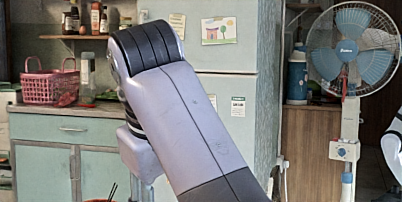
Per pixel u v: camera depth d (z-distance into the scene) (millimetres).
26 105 2556
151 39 460
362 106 5115
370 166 4373
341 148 2192
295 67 2775
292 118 2805
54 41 2980
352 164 2773
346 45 2115
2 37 2931
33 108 2487
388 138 2733
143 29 467
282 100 2886
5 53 2965
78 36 2692
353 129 2239
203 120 411
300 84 2784
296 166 2838
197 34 2060
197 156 391
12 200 2697
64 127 2470
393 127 2758
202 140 398
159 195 2216
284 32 2664
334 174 2784
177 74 439
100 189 2470
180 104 417
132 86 443
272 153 2703
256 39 1995
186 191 387
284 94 2983
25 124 2532
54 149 2512
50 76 2509
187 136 401
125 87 456
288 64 2816
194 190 381
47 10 2963
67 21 2752
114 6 2839
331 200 2810
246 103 2044
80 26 2917
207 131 404
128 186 2424
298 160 2830
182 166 393
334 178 2788
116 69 463
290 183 2863
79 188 2497
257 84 2059
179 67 451
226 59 2041
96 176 2466
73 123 2452
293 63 2779
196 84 441
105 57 2901
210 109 427
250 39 2001
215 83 2069
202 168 385
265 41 2226
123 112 2362
